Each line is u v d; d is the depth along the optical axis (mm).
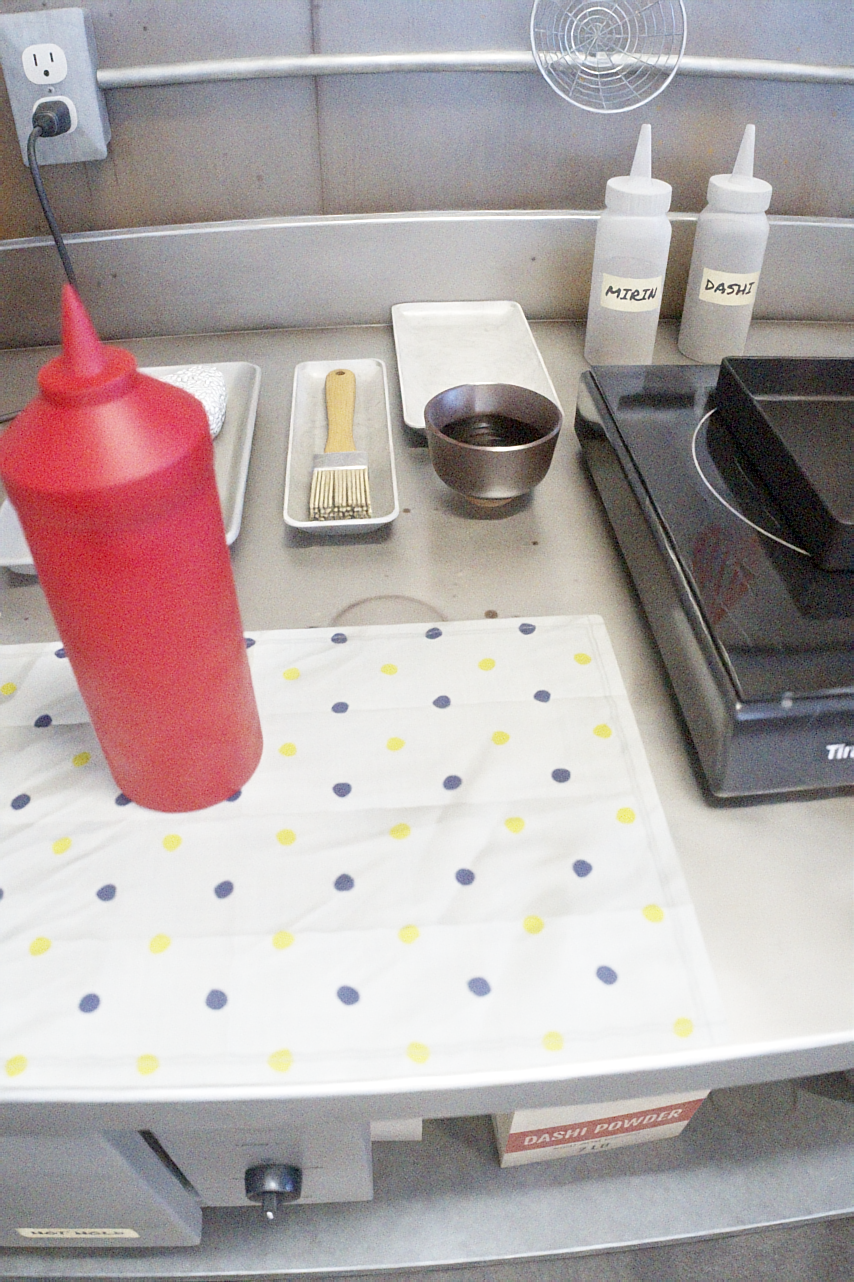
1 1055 333
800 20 665
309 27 655
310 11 647
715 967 363
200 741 393
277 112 699
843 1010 346
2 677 489
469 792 431
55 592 335
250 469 643
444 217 758
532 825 417
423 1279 996
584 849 407
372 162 733
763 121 722
